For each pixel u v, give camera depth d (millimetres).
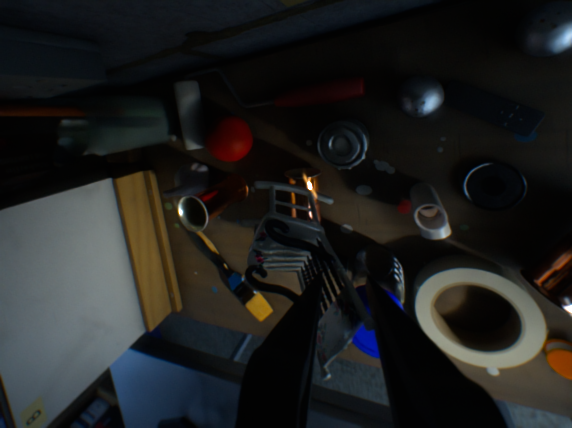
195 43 277
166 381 516
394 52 276
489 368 288
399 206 299
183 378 492
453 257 280
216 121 328
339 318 135
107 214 402
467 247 278
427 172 282
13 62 175
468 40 249
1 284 290
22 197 670
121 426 1900
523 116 235
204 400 477
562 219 242
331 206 333
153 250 455
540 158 242
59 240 343
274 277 387
